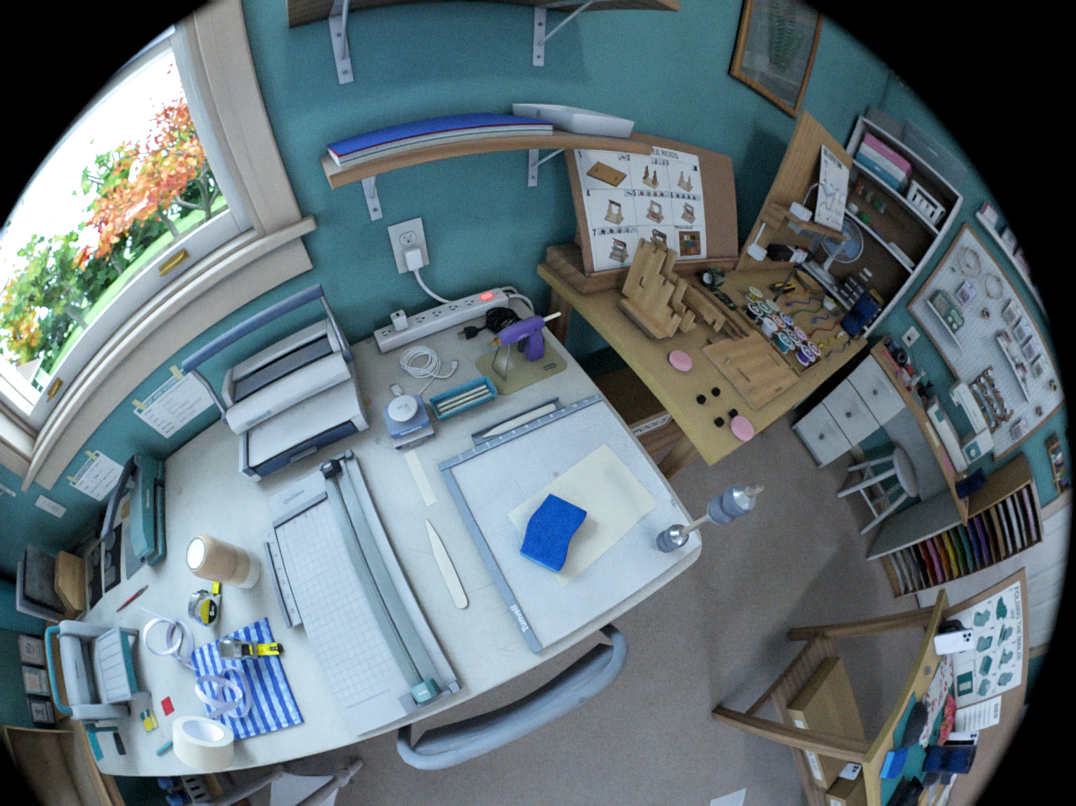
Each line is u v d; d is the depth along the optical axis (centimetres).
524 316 69.9
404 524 50.6
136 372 36.0
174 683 35.9
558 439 55.6
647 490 51.9
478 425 57.9
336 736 36.9
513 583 46.2
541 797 85.6
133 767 23.0
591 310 62.7
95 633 30.1
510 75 27.9
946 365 56.8
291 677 40.1
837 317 75.8
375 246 51.1
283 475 53.9
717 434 50.9
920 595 97.6
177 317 35.8
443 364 63.8
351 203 40.9
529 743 94.8
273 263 41.3
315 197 36.3
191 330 39.9
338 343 52.5
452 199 49.3
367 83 22.0
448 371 63.0
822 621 105.9
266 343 55.0
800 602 110.9
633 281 58.4
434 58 21.5
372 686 39.3
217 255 34.5
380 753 91.2
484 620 45.1
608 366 135.3
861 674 90.6
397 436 54.3
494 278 72.1
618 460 54.0
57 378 22.2
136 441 46.9
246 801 70.9
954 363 50.3
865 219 56.1
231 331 38.5
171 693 34.9
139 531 40.9
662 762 89.0
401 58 19.7
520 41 21.1
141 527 41.2
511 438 55.1
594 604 45.0
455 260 62.8
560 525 46.8
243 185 26.7
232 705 32.3
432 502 52.1
